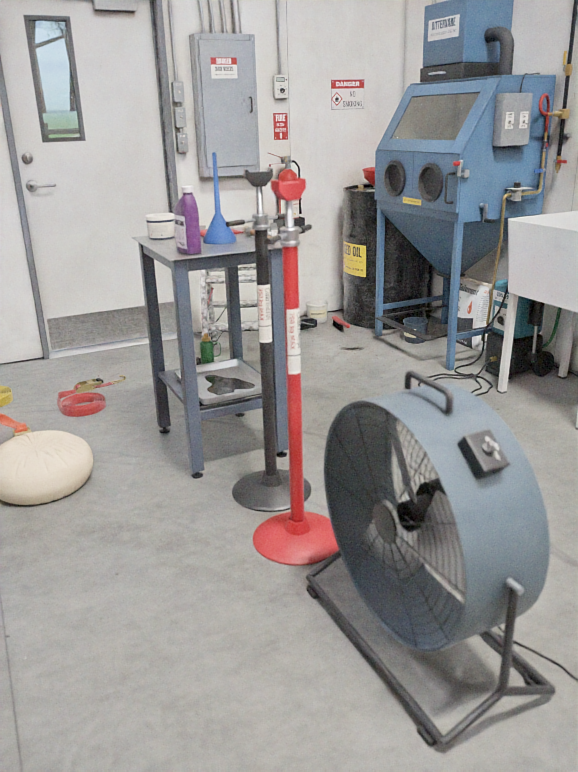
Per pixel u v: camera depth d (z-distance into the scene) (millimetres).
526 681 1669
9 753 1532
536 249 2975
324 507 2457
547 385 3479
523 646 1784
